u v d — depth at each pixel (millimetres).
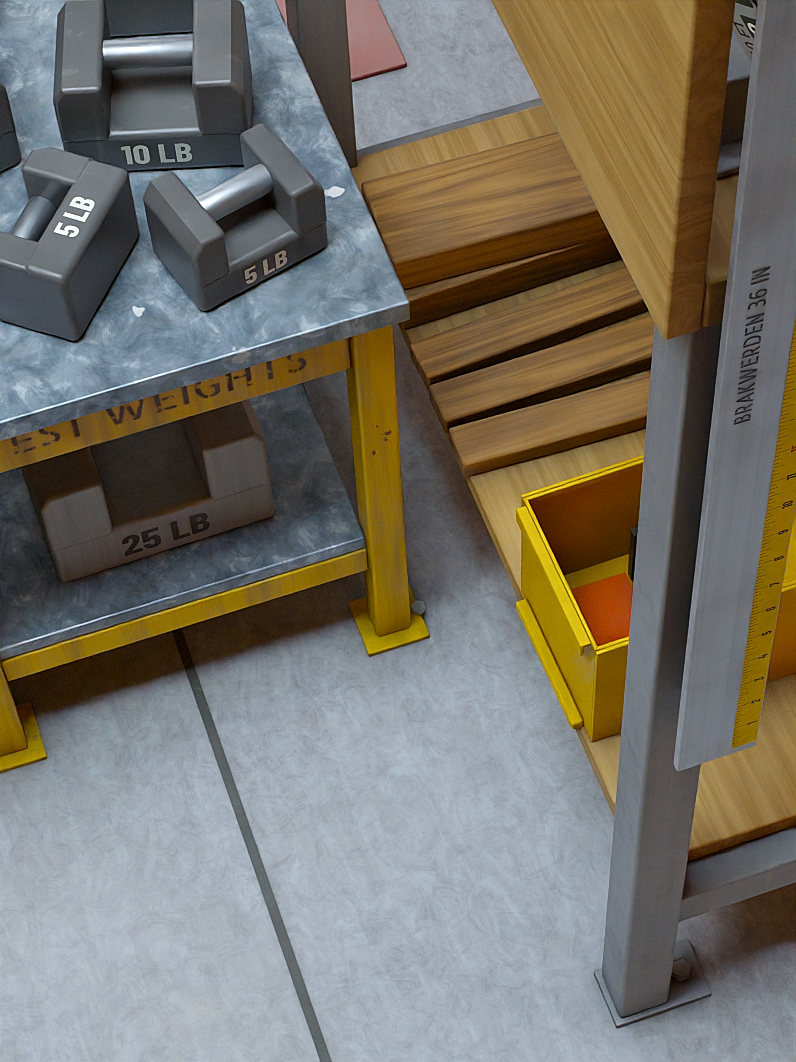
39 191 1721
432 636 2099
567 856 1985
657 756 1552
